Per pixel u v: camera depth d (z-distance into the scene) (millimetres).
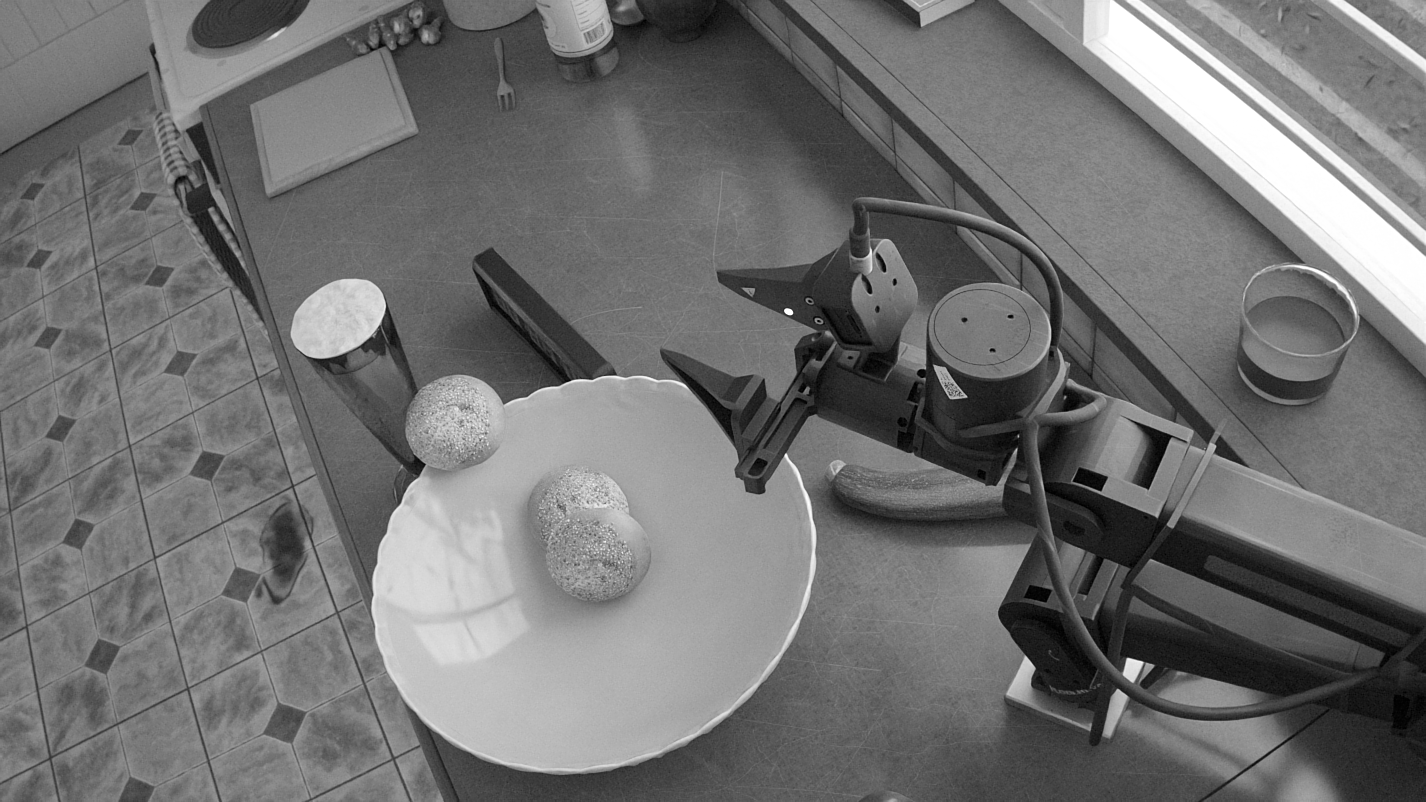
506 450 991
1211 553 633
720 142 1279
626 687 903
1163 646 731
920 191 1189
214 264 1821
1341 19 729
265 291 1260
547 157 1309
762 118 1292
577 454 1000
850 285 642
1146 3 1133
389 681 1987
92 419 2458
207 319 2576
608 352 1134
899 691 896
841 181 1218
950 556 956
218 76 1533
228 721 1981
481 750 816
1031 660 799
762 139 1272
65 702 2046
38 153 3107
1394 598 589
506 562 974
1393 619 591
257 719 1976
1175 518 628
